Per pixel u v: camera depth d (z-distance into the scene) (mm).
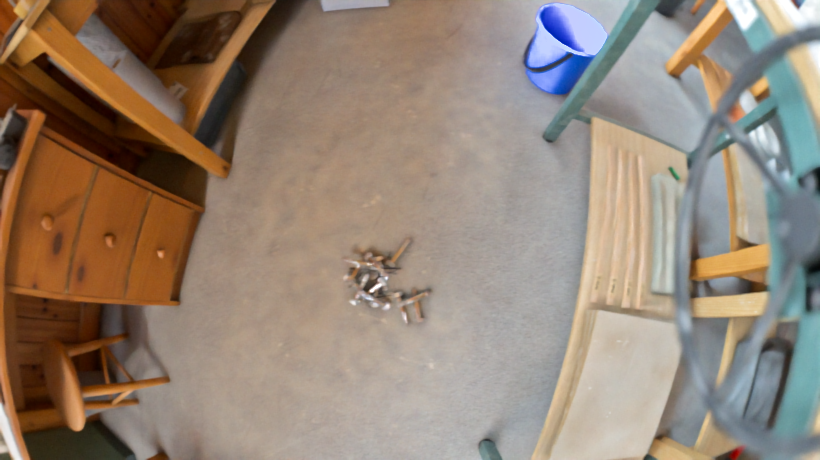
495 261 893
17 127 220
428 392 800
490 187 952
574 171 957
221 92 993
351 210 949
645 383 553
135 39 806
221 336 853
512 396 784
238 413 782
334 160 995
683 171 731
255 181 988
